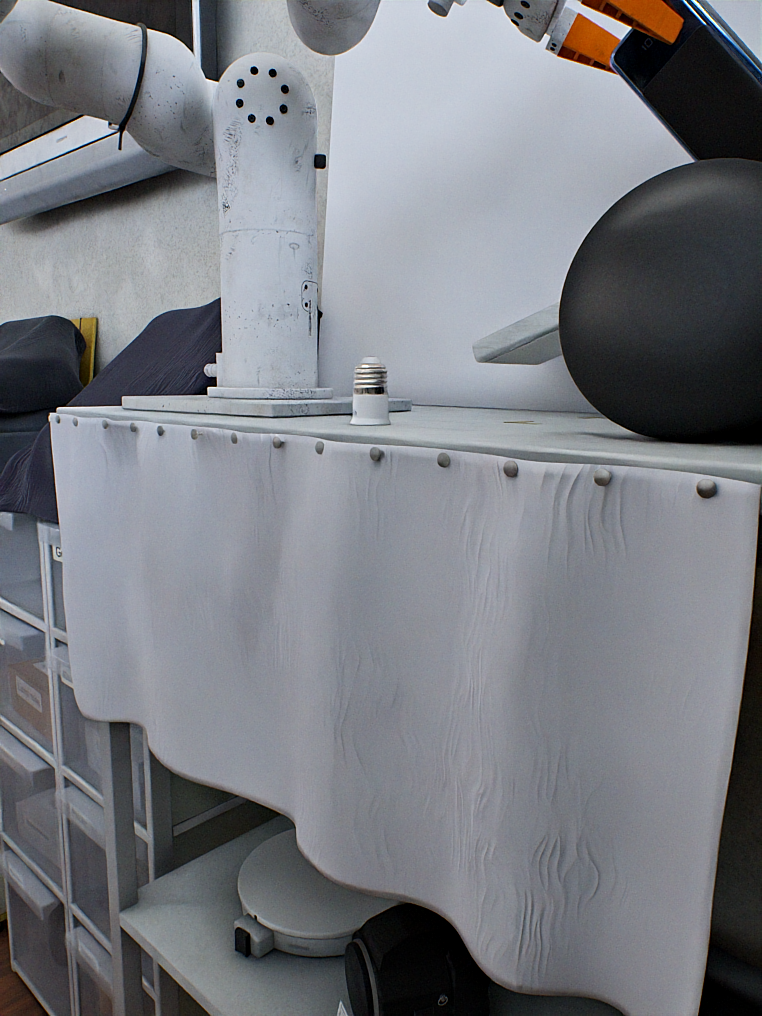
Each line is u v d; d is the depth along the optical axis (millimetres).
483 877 445
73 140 1412
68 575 763
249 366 729
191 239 1358
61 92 694
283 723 602
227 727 643
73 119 1397
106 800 864
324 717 511
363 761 502
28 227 1800
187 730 658
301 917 819
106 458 722
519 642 401
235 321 727
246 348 726
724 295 410
